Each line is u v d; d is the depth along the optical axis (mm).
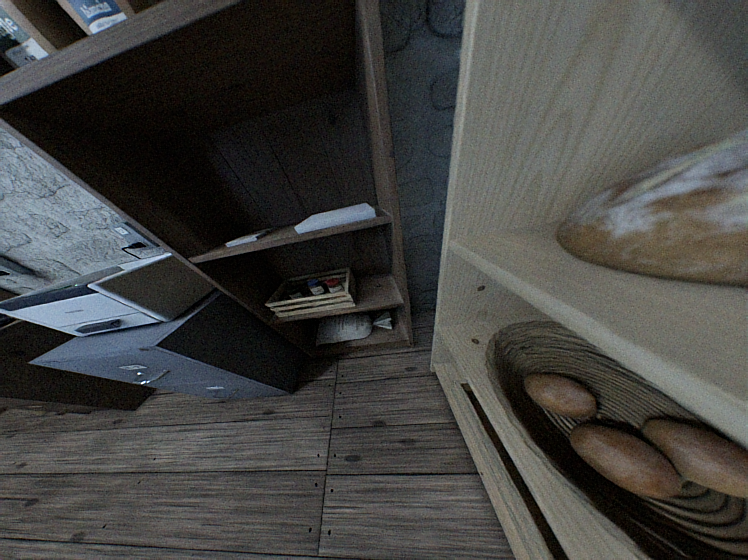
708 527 186
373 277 895
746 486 182
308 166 554
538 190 232
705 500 199
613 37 144
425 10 371
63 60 234
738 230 94
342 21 260
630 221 125
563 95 168
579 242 157
